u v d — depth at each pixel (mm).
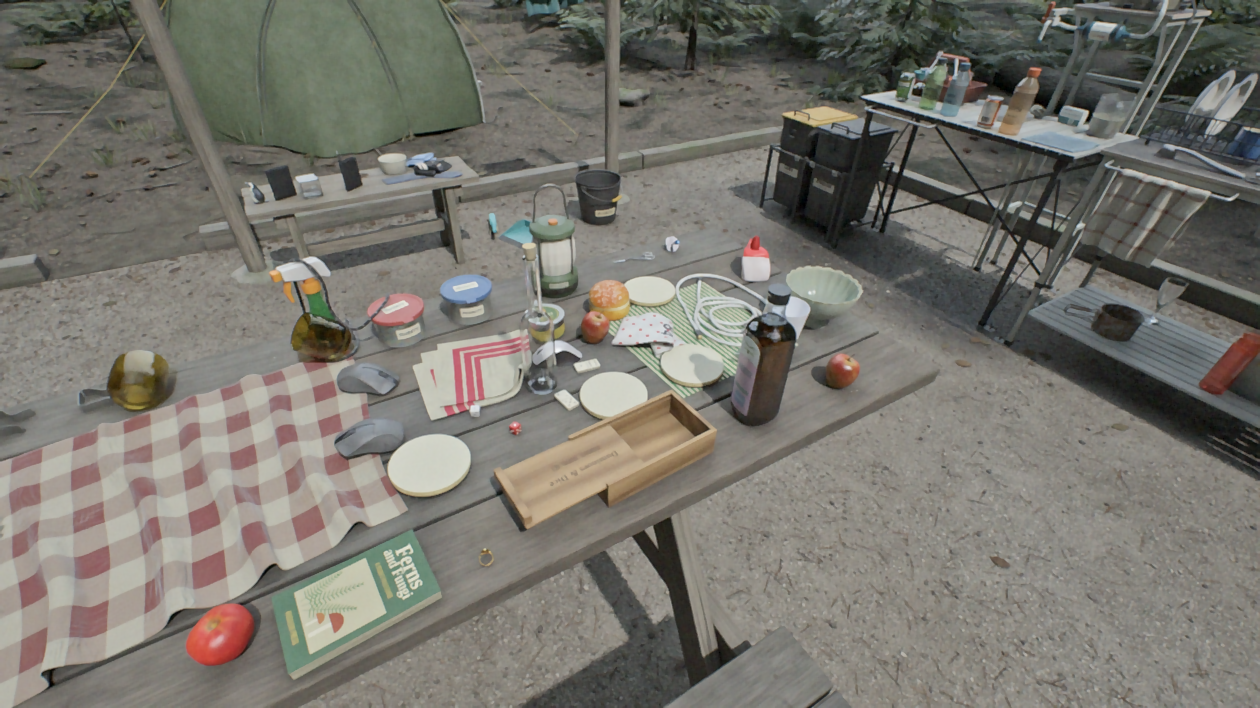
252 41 4092
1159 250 1914
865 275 2985
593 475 843
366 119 4204
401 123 4396
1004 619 1511
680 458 898
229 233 3033
